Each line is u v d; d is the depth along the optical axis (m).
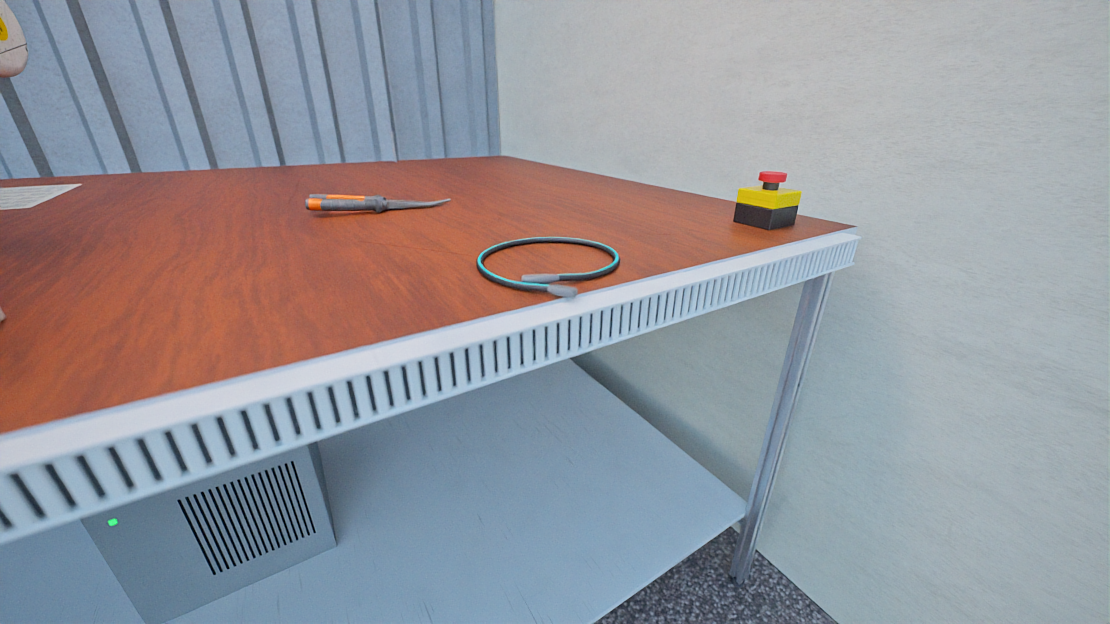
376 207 0.745
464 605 0.798
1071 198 0.565
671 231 0.660
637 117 1.201
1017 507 0.677
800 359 0.793
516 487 1.047
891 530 0.848
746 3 0.876
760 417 1.058
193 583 0.767
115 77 1.292
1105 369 0.571
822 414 0.920
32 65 1.204
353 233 0.630
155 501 0.688
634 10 1.131
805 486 0.991
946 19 0.631
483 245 0.583
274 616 0.777
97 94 1.264
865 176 0.760
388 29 1.600
